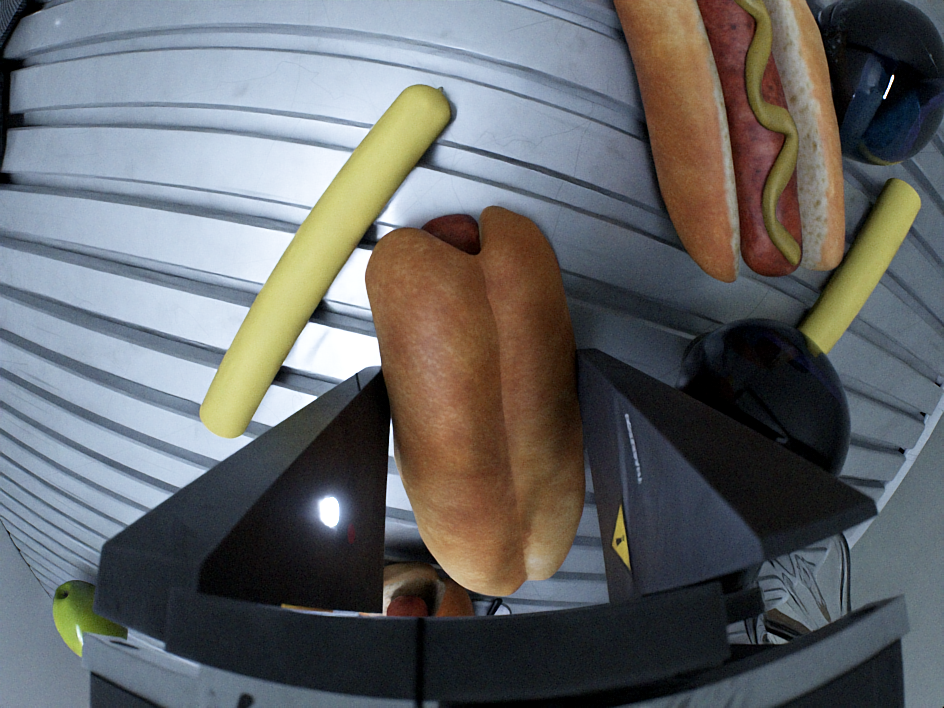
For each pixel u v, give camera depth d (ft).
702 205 0.333
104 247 0.434
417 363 0.334
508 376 0.357
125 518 0.664
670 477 0.185
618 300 0.531
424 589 0.627
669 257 0.467
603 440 0.317
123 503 0.648
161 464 0.592
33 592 0.861
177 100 0.366
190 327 0.490
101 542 0.715
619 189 0.434
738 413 0.334
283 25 0.344
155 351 0.503
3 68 0.295
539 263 0.336
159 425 0.557
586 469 0.598
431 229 0.380
